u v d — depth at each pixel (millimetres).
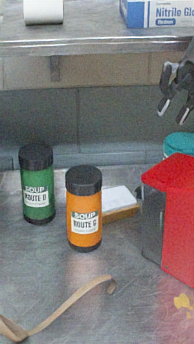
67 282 1343
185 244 1279
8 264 1395
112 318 1246
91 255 1423
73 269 1380
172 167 1319
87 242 1413
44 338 1199
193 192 1201
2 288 1325
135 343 1186
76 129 1596
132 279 1350
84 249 1423
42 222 1519
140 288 1325
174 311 1262
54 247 1449
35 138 1600
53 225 1525
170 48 1194
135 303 1284
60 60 1487
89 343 1187
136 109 1579
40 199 1480
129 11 1201
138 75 1527
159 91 1556
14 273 1368
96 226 1401
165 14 1213
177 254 1310
